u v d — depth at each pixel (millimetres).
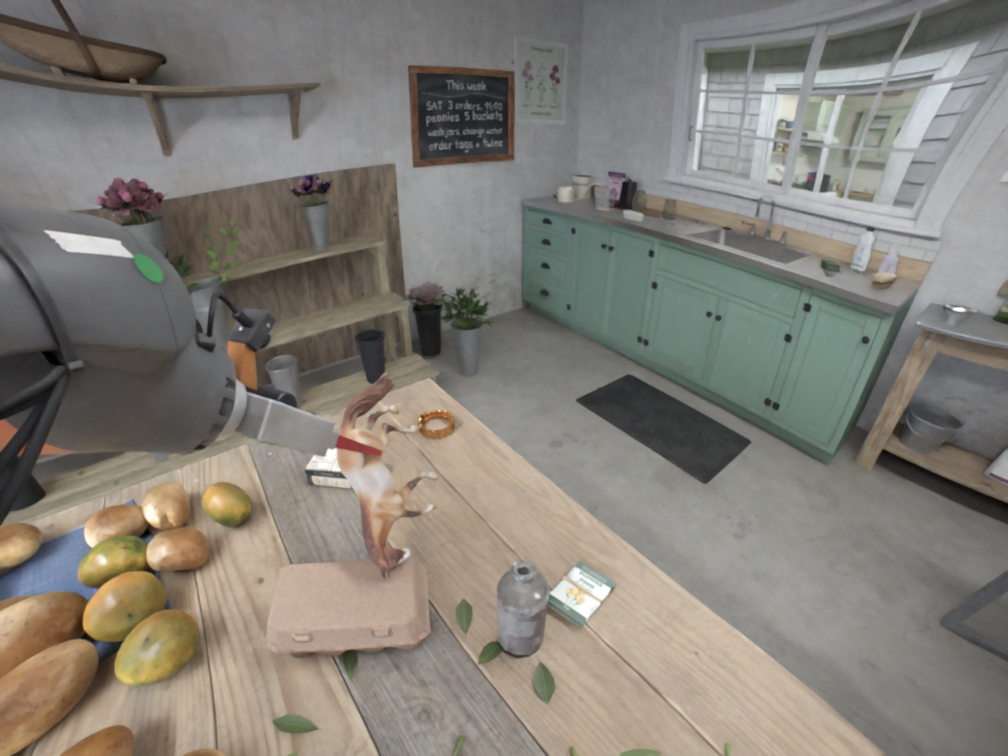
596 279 2954
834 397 1874
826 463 2040
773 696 428
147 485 710
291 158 2224
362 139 2419
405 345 2485
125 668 404
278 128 2110
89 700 425
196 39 1730
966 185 1648
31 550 554
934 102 2820
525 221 3334
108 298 189
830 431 1926
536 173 3281
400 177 2670
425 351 3015
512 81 2795
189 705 418
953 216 1700
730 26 2143
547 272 3321
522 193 3284
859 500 1804
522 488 745
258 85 1766
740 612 1389
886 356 1998
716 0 2159
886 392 2118
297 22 1927
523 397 2608
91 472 1609
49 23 1510
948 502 1769
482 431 879
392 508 531
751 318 2132
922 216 1777
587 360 2987
